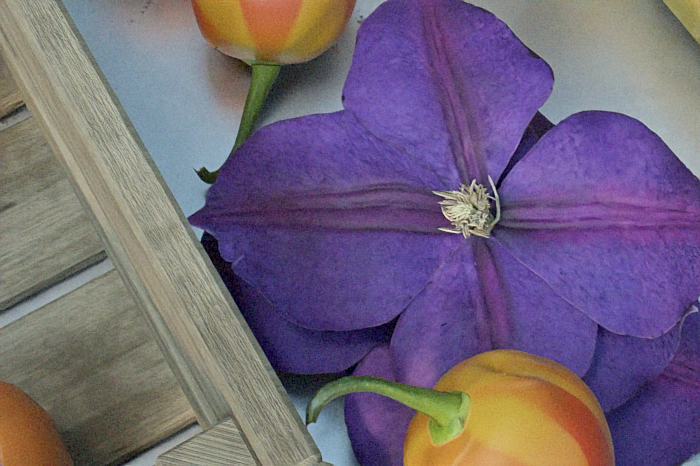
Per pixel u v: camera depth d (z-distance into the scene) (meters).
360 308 0.458
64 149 0.485
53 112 0.457
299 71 0.534
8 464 0.424
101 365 0.481
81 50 0.433
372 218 0.466
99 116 0.424
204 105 0.528
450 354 0.450
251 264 0.470
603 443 0.414
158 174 0.417
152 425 0.473
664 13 0.542
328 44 0.516
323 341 0.472
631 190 0.462
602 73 0.532
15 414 0.433
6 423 0.430
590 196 0.462
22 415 0.433
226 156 0.520
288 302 0.465
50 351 0.483
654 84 0.530
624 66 0.533
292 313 0.464
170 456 0.384
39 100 0.492
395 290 0.458
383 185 0.469
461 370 0.420
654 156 0.467
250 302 0.484
